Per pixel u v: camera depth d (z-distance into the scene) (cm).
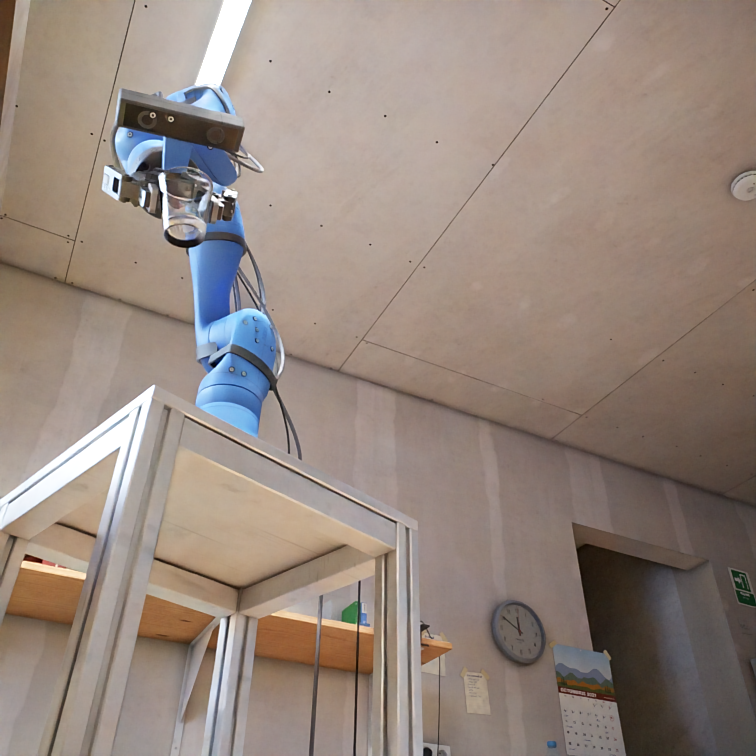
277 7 206.7
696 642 374.1
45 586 200.9
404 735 77.5
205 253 113.0
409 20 209.0
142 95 73.0
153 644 232.4
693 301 296.3
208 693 231.7
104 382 276.5
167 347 298.9
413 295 295.8
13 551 87.8
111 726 55.9
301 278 289.2
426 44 214.4
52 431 256.3
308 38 213.5
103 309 294.8
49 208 263.7
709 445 378.6
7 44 40.6
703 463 392.3
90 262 284.1
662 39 212.3
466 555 310.0
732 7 204.9
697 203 258.0
